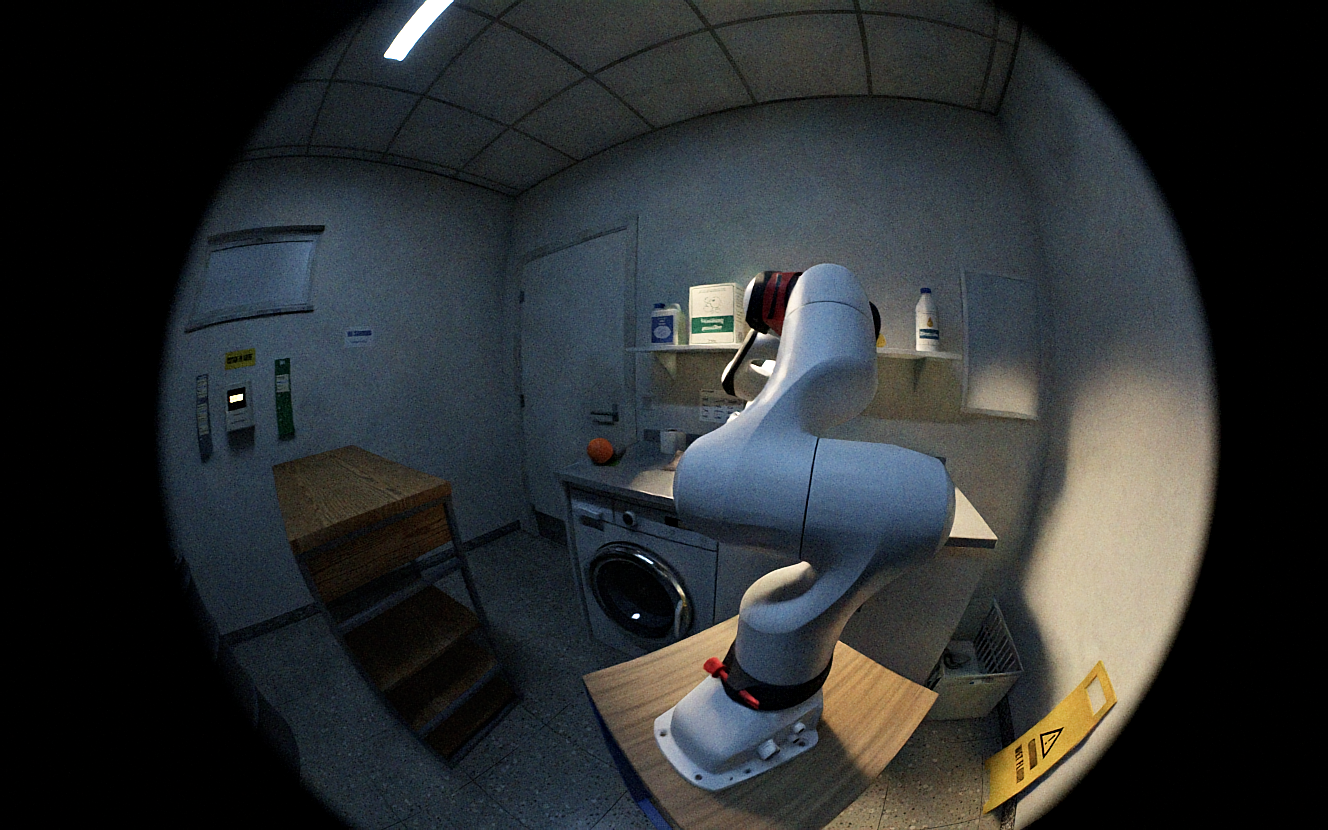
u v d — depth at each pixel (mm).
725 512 253
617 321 1682
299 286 784
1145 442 229
